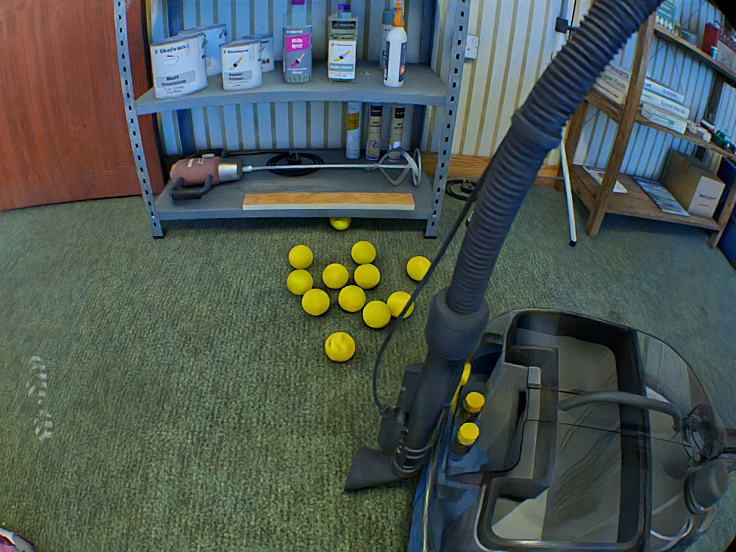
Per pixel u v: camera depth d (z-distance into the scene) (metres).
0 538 0.417
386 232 1.300
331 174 1.364
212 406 0.822
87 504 0.602
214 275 1.125
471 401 0.496
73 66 1.032
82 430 0.729
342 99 0.981
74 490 0.617
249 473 0.718
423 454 0.559
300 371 0.906
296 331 0.991
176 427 0.775
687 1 0.919
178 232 1.270
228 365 0.905
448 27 1.203
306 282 1.042
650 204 1.358
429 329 0.384
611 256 1.282
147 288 1.074
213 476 0.704
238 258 1.182
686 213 1.335
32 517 0.535
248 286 1.098
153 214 1.180
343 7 1.030
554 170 1.582
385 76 1.000
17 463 0.619
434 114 1.440
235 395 0.848
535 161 0.244
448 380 0.423
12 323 0.926
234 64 0.924
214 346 0.943
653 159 1.515
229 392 0.853
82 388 0.810
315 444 0.776
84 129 1.212
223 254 1.193
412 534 0.552
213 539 0.606
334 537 0.633
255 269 1.149
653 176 1.578
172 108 0.958
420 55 1.261
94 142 1.257
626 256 1.290
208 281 1.106
